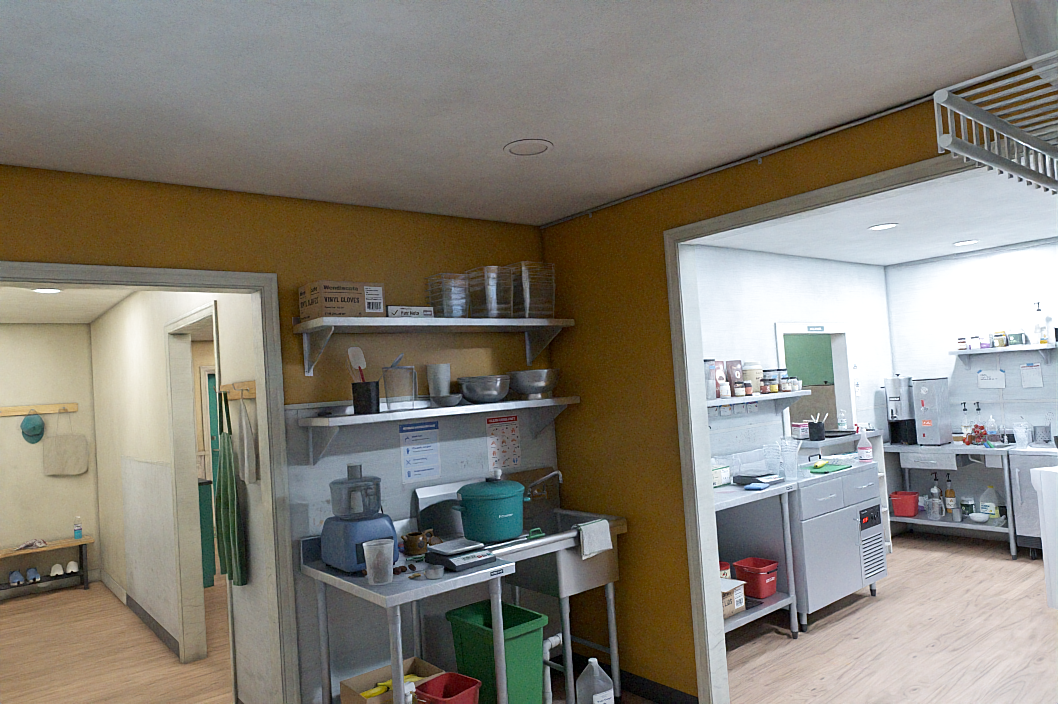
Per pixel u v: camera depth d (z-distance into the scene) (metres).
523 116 2.358
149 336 4.917
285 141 2.437
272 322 3.010
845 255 5.863
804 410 6.696
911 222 4.642
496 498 3.139
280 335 3.038
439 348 3.535
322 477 3.111
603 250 3.638
